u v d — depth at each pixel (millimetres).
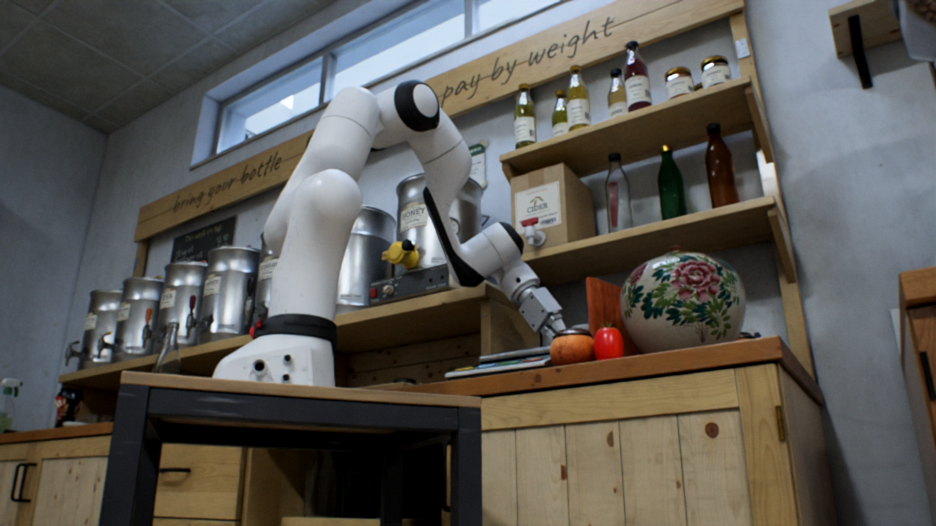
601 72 2042
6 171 3475
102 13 3036
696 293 1093
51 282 3580
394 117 1281
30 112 3644
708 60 1616
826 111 1615
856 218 1505
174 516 1627
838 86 1615
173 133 3538
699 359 1010
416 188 1918
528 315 1540
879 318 1418
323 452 1760
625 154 1824
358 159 1189
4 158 3477
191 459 1652
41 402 3409
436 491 1907
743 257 1631
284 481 1628
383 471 1245
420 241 1851
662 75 1915
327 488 1745
